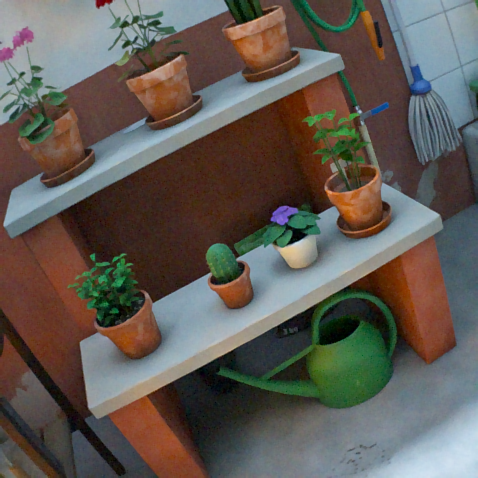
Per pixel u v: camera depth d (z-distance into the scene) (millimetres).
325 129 1263
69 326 1670
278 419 1492
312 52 1422
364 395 1410
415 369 1440
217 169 1636
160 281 1707
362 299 1759
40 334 1651
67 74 1418
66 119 1253
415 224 1249
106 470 1554
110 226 1601
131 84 1289
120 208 1592
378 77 1679
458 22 1684
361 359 1363
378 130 1743
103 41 1415
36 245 1281
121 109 1495
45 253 1294
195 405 1668
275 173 1693
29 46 1360
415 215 1279
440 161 1854
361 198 1234
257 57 1336
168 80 1276
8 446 1071
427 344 1400
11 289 1575
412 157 1815
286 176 1706
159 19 1437
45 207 1237
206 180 1638
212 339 1193
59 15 1354
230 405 1612
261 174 1681
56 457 1246
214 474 1404
